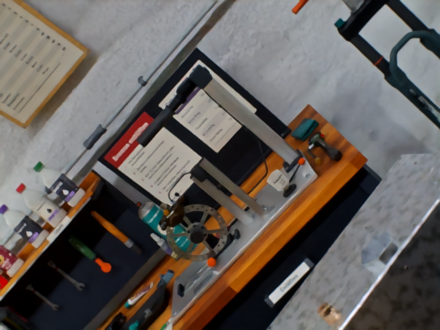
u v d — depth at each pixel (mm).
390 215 1159
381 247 1118
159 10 2023
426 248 1062
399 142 2293
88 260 2169
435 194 1083
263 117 2098
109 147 2064
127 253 2165
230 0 2064
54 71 1985
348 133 2283
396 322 1050
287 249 1570
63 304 2208
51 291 2195
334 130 1740
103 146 2195
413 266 1057
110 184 2113
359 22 1646
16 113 2012
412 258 1056
